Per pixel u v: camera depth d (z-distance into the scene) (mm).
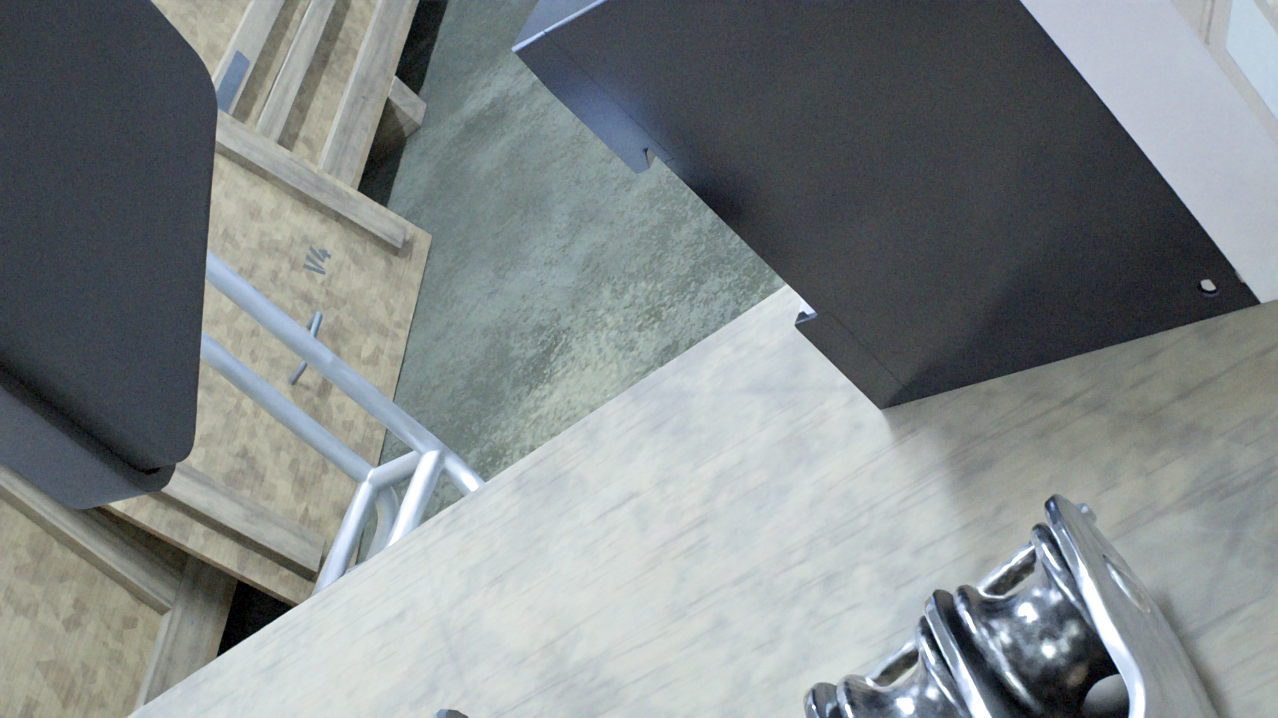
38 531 2292
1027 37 218
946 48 224
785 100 242
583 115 258
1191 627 213
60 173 92
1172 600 218
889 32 226
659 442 335
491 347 2680
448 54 3896
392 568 381
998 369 272
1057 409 259
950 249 254
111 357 92
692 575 299
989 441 266
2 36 89
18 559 2237
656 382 352
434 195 3329
